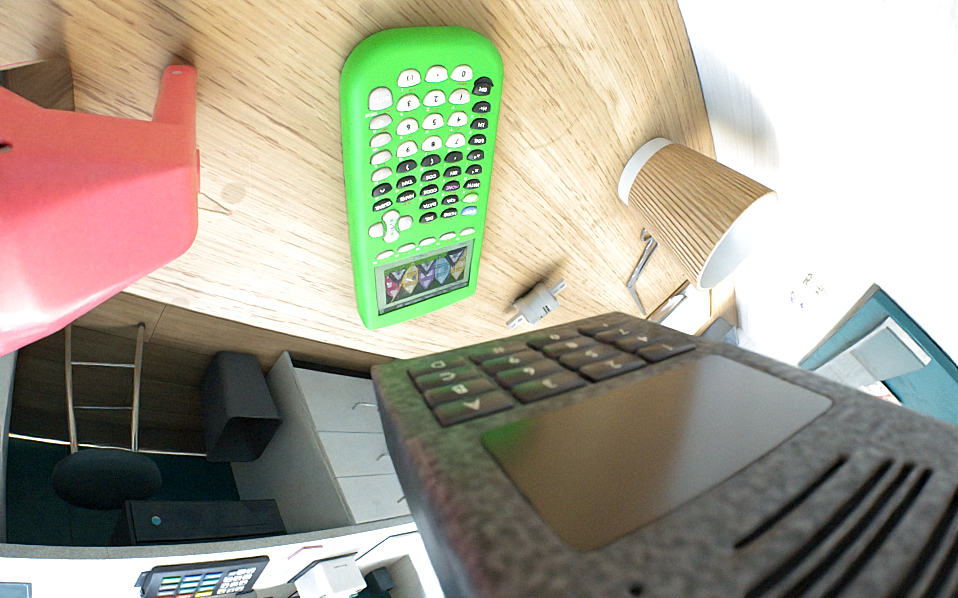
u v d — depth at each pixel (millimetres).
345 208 239
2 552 392
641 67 279
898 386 382
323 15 159
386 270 262
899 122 166
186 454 1612
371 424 1577
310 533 1007
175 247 96
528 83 244
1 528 478
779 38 202
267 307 255
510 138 268
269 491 1413
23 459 884
